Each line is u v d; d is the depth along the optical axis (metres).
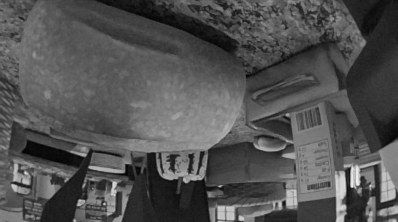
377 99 0.093
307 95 0.239
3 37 0.199
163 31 0.188
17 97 0.367
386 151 0.092
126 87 0.168
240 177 0.662
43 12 0.123
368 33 0.125
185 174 0.424
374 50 0.087
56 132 0.469
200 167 0.441
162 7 0.201
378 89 0.089
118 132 0.188
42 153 2.054
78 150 0.936
